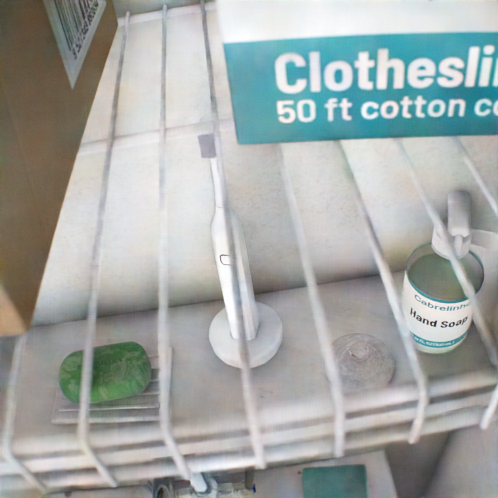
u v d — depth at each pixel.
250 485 0.799
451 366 0.517
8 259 0.177
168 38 0.395
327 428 0.501
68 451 0.499
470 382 0.164
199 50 0.405
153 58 0.405
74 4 0.264
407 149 0.490
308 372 0.532
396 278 0.597
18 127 0.193
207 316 0.591
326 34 0.207
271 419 0.164
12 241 0.181
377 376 0.512
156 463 0.186
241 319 0.185
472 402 0.503
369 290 0.590
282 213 0.529
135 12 0.378
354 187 0.222
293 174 0.497
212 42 0.401
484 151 0.499
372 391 0.165
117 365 0.511
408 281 0.487
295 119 0.236
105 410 0.517
